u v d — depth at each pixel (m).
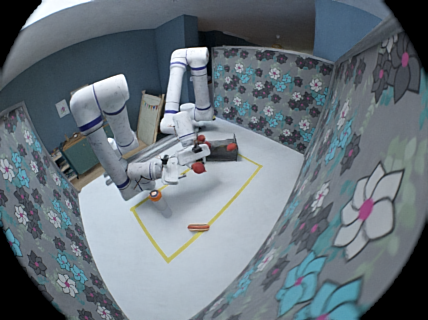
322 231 0.145
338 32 0.560
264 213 0.754
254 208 0.790
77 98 0.327
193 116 1.317
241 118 1.556
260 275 0.244
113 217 0.686
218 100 1.661
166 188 0.922
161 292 0.370
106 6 0.565
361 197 0.091
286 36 2.557
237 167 1.087
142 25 1.662
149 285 0.390
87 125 0.394
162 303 0.318
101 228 0.599
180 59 0.823
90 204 0.724
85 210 0.671
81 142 1.709
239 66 1.218
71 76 1.301
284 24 1.645
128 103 2.588
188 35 1.839
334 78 0.623
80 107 0.345
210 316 0.187
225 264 0.521
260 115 1.358
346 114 0.262
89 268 0.311
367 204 0.073
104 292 0.246
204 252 0.578
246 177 1.001
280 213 0.740
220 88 1.540
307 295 0.060
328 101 0.735
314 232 0.171
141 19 1.347
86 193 0.796
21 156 0.185
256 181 0.966
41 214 0.216
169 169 0.723
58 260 0.154
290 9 0.952
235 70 1.275
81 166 1.823
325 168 0.319
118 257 0.479
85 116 0.376
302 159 1.135
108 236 0.569
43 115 1.060
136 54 2.159
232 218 0.744
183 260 0.535
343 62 0.367
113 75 2.016
